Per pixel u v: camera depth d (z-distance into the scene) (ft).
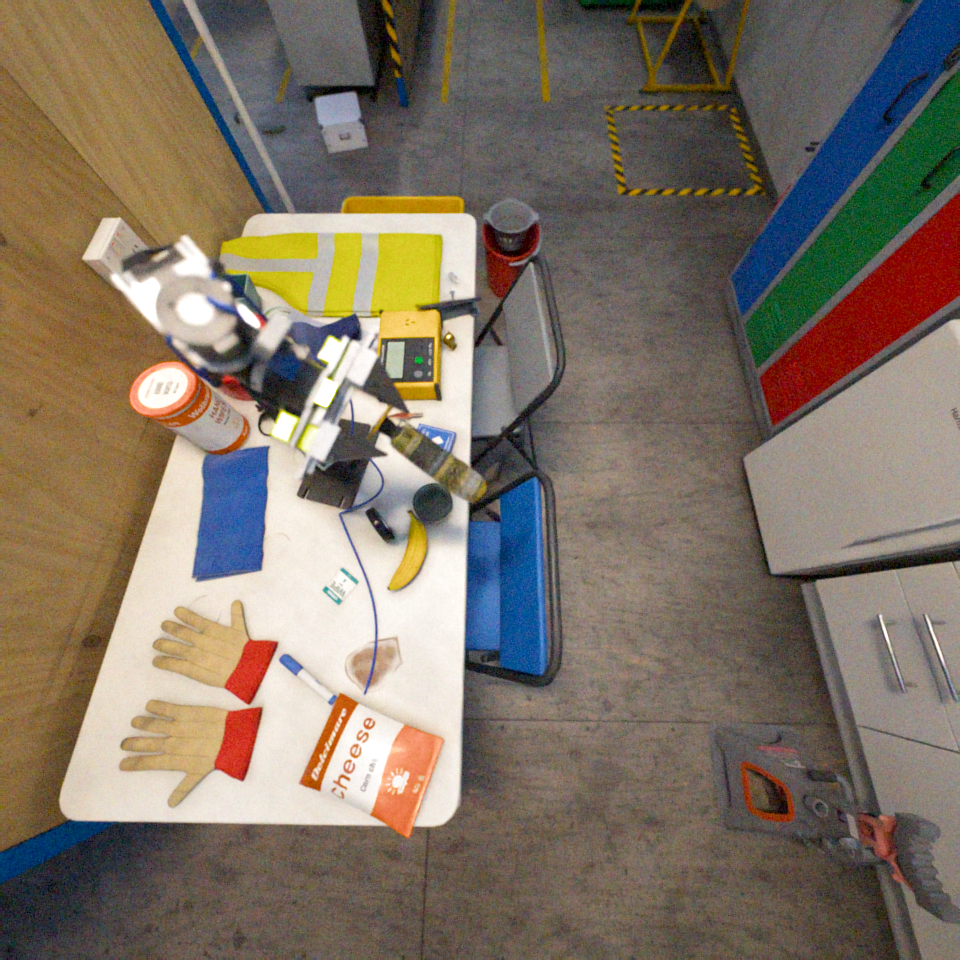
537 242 5.827
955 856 3.082
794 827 3.504
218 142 3.581
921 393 3.123
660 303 6.517
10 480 2.052
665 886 3.882
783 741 4.125
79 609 2.400
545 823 4.068
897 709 3.529
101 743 2.267
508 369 4.286
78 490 2.389
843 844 3.029
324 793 2.127
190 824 4.090
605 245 7.001
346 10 7.301
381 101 8.608
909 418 3.212
